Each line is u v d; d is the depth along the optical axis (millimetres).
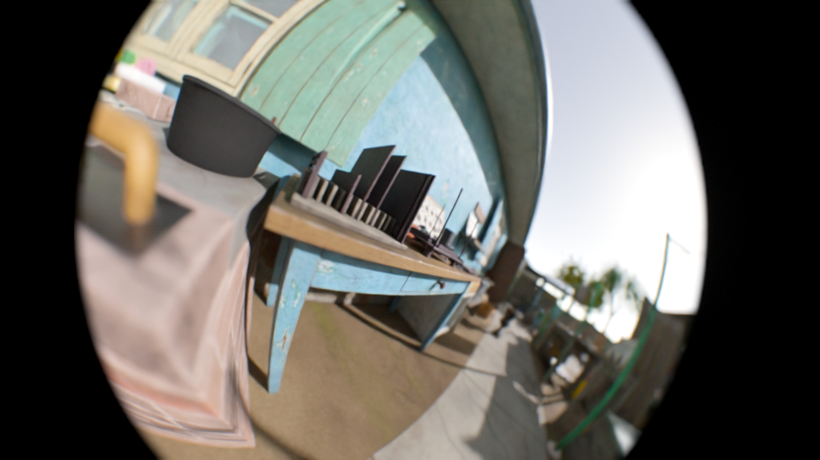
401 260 303
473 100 1076
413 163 963
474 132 1240
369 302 1229
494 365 1024
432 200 1151
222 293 86
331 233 196
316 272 254
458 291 821
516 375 895
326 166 671
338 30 335
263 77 293
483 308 2329
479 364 996
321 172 668
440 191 1229
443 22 577
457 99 966
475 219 1900
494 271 3676
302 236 173
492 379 811
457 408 509
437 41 649
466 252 2123
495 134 1524
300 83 383
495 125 1392
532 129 1027
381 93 560
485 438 285
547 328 1733
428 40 523
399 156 343
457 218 1565
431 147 1000
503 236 3306
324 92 447
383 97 572
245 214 130
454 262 619
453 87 897
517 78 692
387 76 536
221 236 72
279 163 535
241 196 137
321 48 350
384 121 743
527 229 3340
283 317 229
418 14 414
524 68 564
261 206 230
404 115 790
